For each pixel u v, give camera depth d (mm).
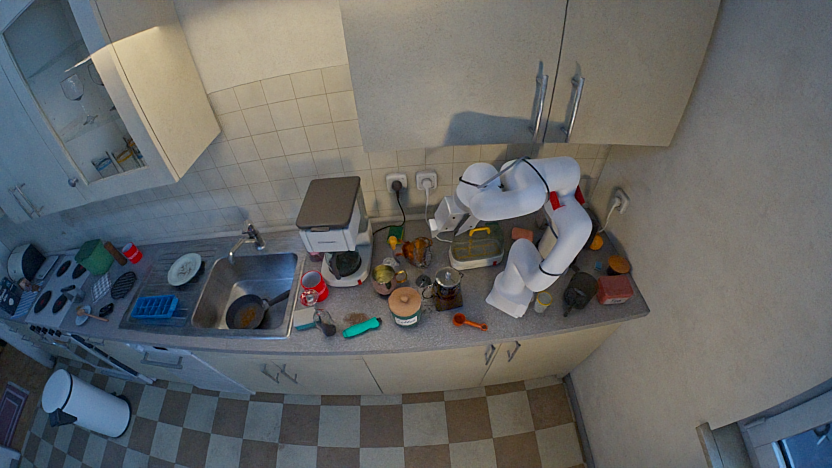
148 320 1008
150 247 1330
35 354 1429
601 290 934
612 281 939
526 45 529
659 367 824
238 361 1116
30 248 1213
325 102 925
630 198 997
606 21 472
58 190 669
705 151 607
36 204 691
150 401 1526
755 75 387
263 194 1188
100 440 1252
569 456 1258
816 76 232
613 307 933
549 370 1393
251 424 1487
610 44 509
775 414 392
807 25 210
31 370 1515
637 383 938
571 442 1310
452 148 1083
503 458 1311
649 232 902
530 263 768
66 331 952
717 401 541
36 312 997
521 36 515
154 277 1178
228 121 933
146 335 952
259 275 1331
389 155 1094
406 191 1223
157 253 1286
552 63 555
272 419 1516
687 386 675
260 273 1322
